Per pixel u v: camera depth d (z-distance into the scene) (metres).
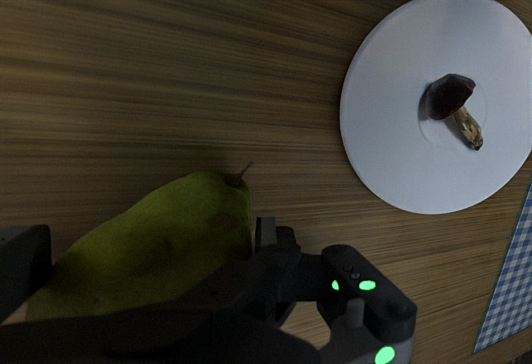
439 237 0.269
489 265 0.333
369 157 0.184
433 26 0.176
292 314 0.215
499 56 0.215
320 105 0.170
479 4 0.181
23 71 0.109
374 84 0.170
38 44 0.108
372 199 0.214
